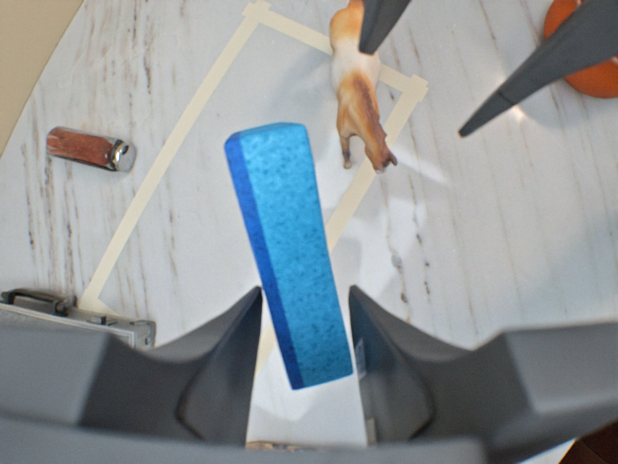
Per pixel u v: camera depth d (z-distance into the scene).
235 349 0.100
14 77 0.471
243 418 0.113
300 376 0.138
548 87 0.423
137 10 0.492
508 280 0.431
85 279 0.501
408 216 0.446
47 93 0.511
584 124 0.417
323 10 0.458
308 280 0.133
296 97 0.463
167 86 0.485
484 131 0.434
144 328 0.457
